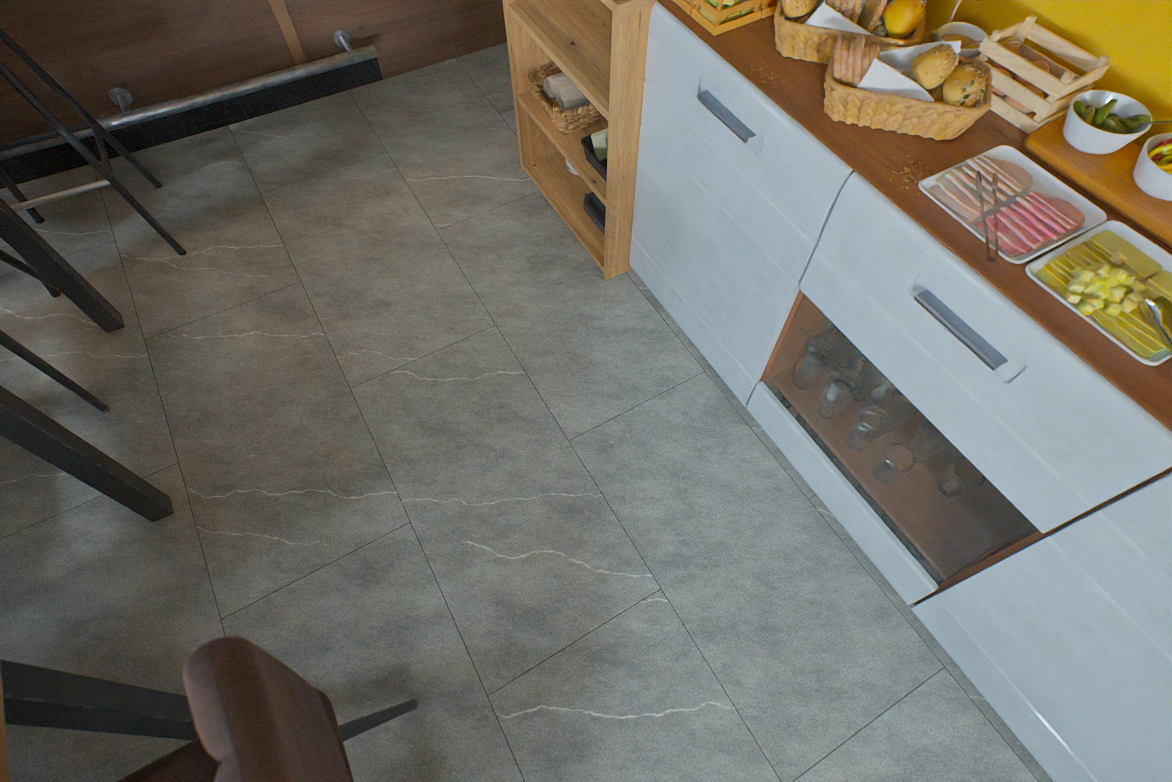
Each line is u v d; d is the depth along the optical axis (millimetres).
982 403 1024
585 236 2058
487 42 2637
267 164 2265
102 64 2057
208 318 1907
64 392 1769
